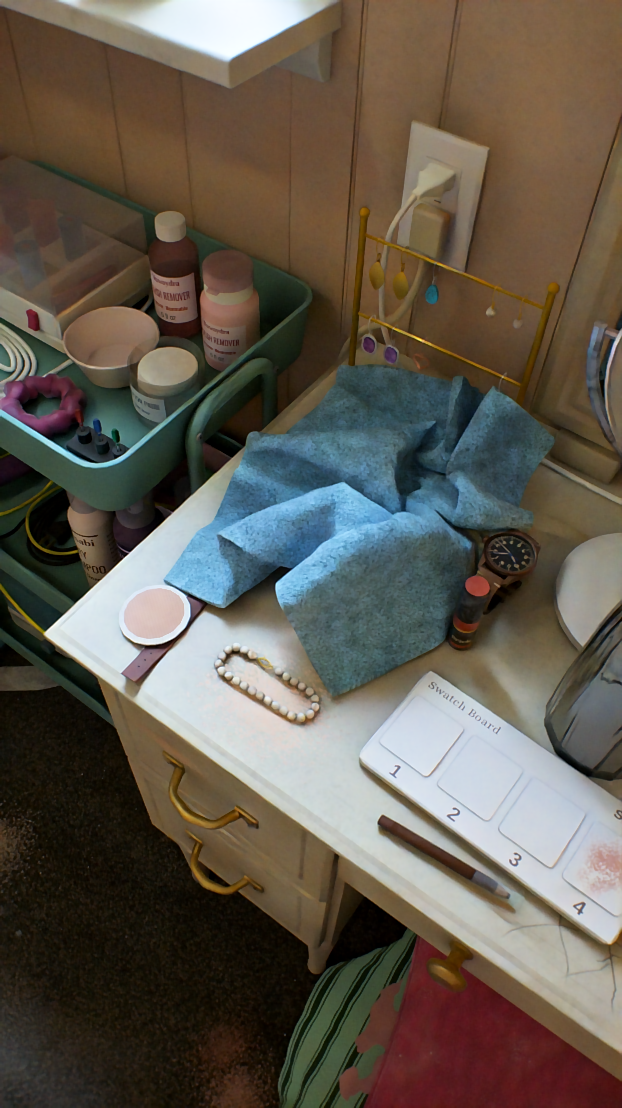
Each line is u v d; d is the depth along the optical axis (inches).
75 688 48.68
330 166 29.91
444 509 26.22
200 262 36.10
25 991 45.84
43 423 31.08
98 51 32.83
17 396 31.96
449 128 26.17
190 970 46.79
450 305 30.83
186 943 47.63
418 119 26.60
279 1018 45.47
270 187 32.26
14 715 55.61
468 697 24.19
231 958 47.23
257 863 31.50
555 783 22.73
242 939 47.85
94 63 33.40
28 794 52.48
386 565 23.60
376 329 33.90
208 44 23.18
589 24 21.71
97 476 27.94
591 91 22.84
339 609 24.38
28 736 54.77
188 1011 45.54
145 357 31.52
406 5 24.32
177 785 28.10
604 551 26.83
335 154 29.43
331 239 32.17
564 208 25.64
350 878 25.27
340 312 34.50
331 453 27.22
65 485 29.98
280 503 25.42
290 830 25.71
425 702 24.01
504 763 22.98
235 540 25.04
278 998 46.07
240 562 25.55
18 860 50.06
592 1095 27.17
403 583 24.48
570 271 26.95
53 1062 43.84
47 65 35.09
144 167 35.74
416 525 23.88
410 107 26.48
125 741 31.27
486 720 23.78
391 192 29.09
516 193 26.28
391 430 27.83
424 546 23.95
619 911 20.73
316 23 24.91
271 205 32.85
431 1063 27.82
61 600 39.06
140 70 32.20
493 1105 27.29
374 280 26.64
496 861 21.48
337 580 23.38
